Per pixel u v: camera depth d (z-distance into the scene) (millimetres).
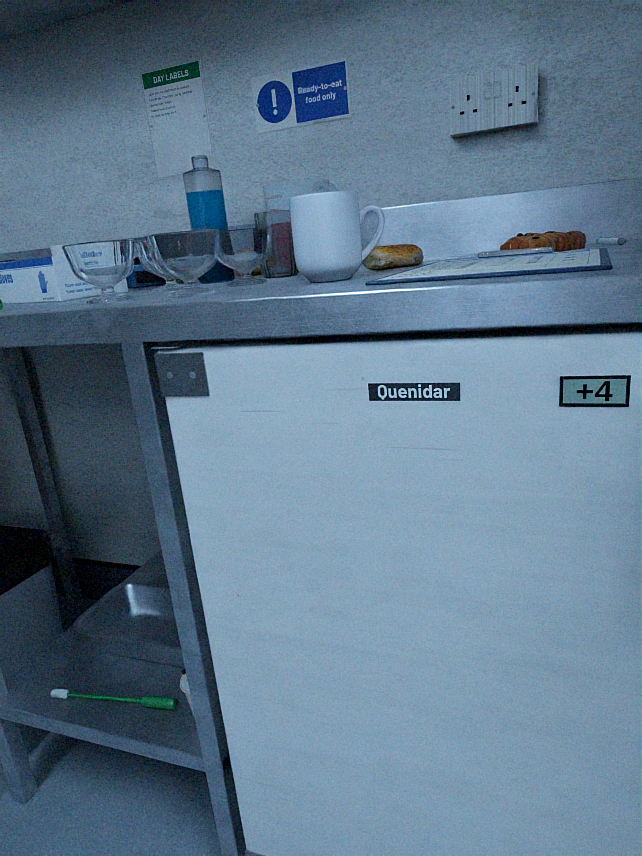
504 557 590
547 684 618
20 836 1032
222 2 1128
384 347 565
